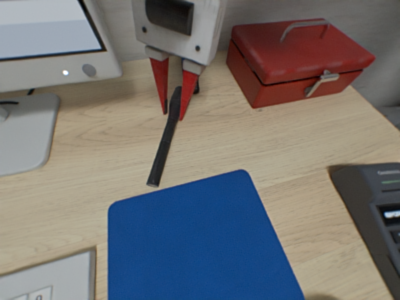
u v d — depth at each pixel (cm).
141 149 27.4
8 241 20.0
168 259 19.6
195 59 19.9
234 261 19.9
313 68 27.6
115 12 31.9
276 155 28.2
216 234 21.3
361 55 29.9
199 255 20.0
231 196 23.8
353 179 22.8
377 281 20.0
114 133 28.7
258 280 19.1
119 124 29.8
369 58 29.8
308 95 32.8
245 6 37.2
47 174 24.5
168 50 20.2
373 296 19.2
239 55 33.2
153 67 23.6
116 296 17.7
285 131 31.0
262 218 22.5
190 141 28.7
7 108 29.0
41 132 26.9
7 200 22.4
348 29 50.6
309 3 40.6
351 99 36.6
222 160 27.2
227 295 18.3
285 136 30.4
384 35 57.1
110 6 30.9
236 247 20.6
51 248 19.9
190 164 26.5
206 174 25.8
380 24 52.4
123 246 20.1
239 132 30.3
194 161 26.8
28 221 21.2
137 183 24.5
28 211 21.8
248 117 32.3
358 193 22.2
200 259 19.8
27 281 17.0
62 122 29.3
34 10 15.1
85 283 17.3
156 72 24.0
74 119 29.8
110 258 19.4
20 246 19.8
